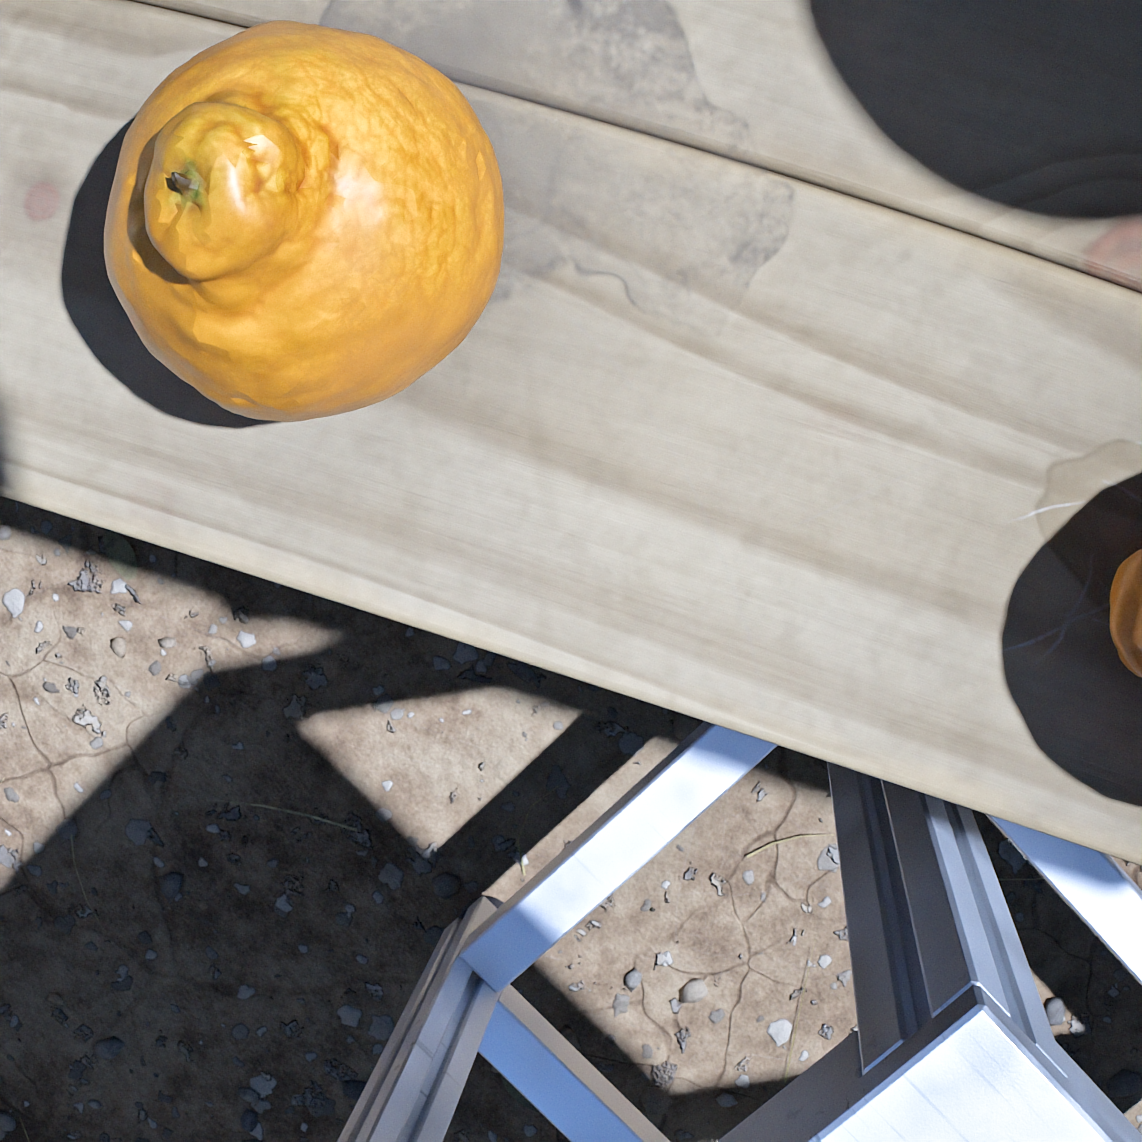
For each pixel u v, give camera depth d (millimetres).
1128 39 304
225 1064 1366
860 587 340
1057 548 330
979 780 344
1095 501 326
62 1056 1396
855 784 699
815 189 325
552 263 338
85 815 1342
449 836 1283
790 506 340
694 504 344
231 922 1336
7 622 1319
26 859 1362
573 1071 1156
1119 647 311
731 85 323
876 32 315
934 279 323
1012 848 1198
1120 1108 1222
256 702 1291
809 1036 1261
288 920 1326
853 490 336
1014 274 320
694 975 1269
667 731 1231
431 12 332
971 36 311
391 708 1270
